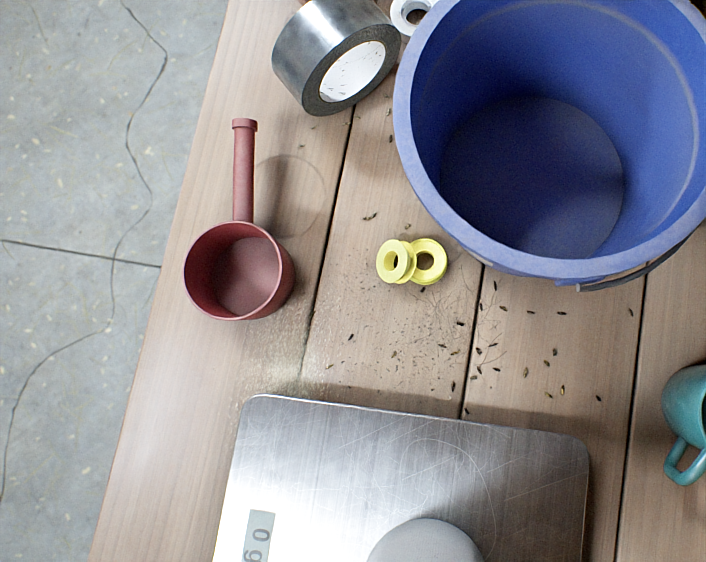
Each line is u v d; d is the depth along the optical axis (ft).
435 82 1.556
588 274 1.268
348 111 2.034
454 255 1.942
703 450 1.582
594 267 1.268
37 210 5.047
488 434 1.746
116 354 4.825
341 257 1.946
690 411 1.587
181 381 1.882
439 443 1.743
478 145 1.985
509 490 1.718
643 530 1.786
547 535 1.695
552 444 1.738
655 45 1.510
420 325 1.904
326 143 2.015
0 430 4.732
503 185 1.960
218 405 1.867
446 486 1.722
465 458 1.735
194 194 1.990
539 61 1.803
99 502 4.625
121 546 1.798
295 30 1.686
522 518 1.704
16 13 5.375
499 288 1.920
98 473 4.663
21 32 5.341
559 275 1.270
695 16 1.367
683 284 1.915
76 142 5.150
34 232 5.014
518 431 1.746
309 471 1.735
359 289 1.927
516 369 1.874
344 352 1.892
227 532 1.708
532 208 1.945
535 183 1.959
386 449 1.743
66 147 5.143
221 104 2.045
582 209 1.942
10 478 4.666
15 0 5.396
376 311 1.914
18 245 4.996
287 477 1.733
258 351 1.895
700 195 1.292
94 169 5.105
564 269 1.268
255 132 2.025
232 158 2.010
